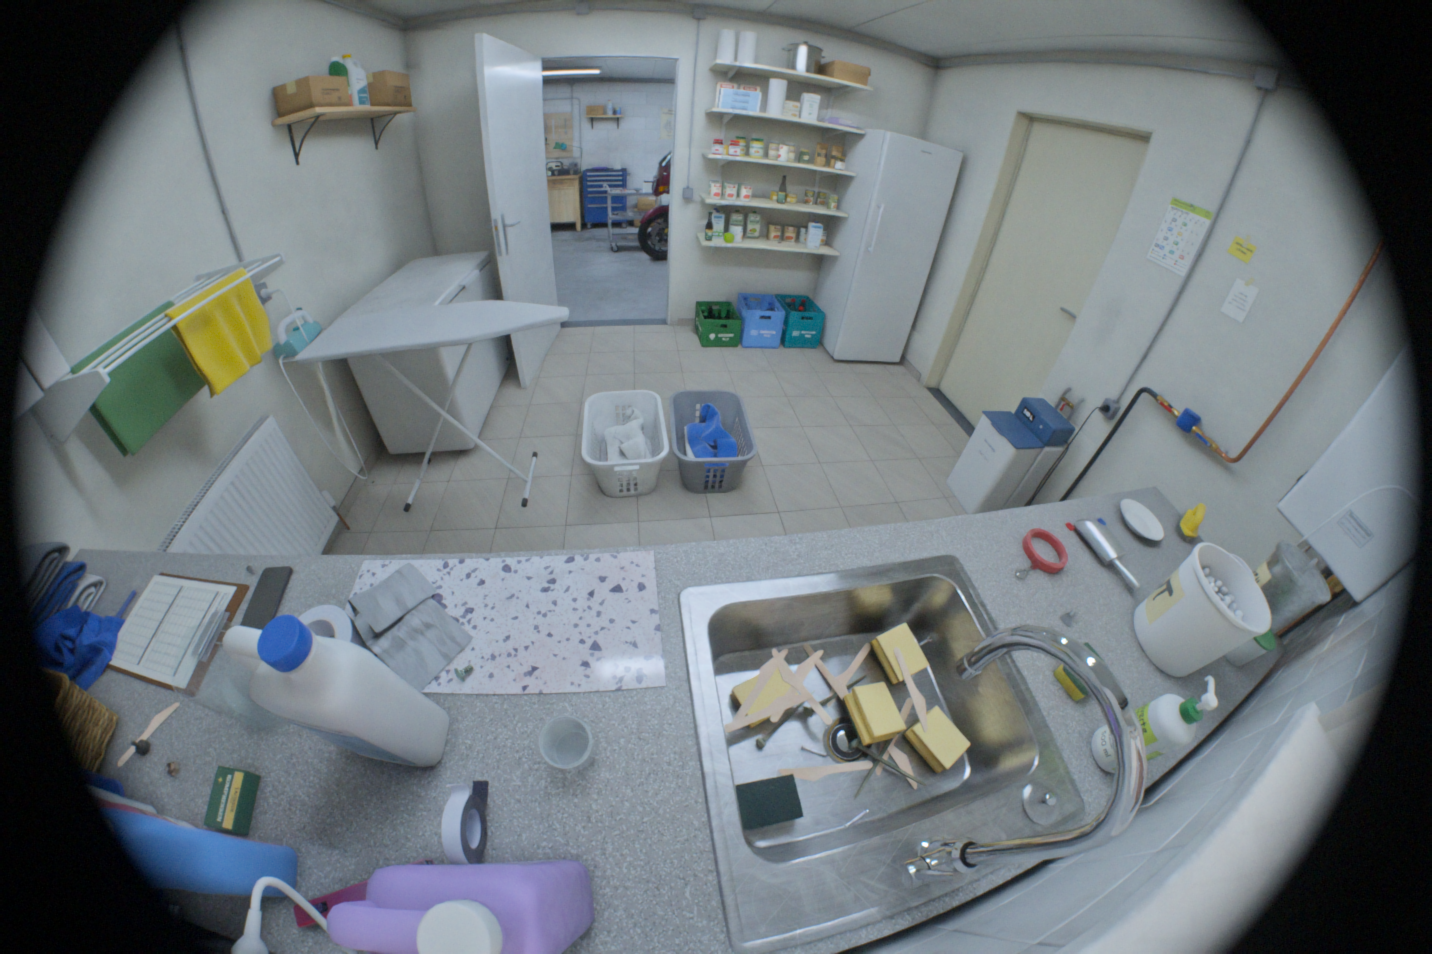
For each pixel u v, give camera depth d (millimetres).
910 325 3083
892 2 1447
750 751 628
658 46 2053
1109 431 1618
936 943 287
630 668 559
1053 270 1933
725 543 742
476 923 146
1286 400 785
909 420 2752
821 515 2045
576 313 3603
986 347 2571
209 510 865
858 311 2946
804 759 621
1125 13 757
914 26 1705
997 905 325
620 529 1882
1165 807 331
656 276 4493
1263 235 777
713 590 665
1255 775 208
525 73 1816
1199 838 185
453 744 445
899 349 3226
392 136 1832
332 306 1597
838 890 360
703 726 506
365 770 391
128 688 328
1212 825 189
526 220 2298
